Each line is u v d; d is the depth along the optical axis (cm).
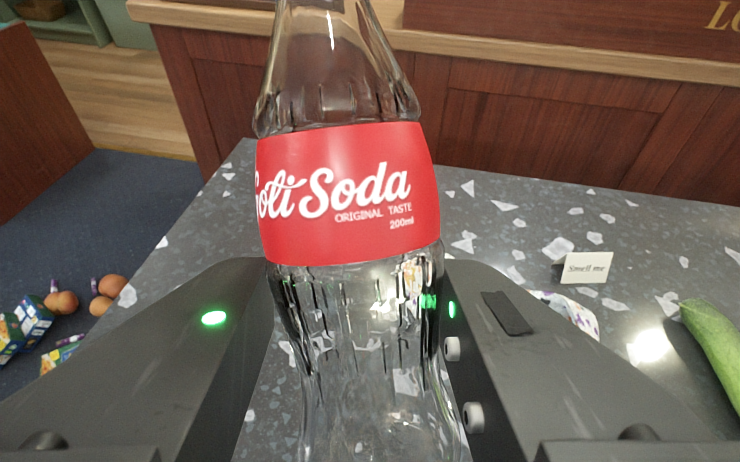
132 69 265.6
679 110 80.0
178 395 7.0
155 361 7.8
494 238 59.1
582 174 94.7
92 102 233.8
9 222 163.9
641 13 68.4
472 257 56.3
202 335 8.6
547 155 92.9
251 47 86.9
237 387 9.0
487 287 10.9
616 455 5.5
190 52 90.3
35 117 168.9
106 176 186.8
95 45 290.7
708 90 76.5
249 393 10.0
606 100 81.2
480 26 74.3
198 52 89.9
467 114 89.3
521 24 72.9
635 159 89.3
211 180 66.2
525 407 7.0
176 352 8.0
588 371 8.0
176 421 6.5
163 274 52.3
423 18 75.1
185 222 59.1
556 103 84.0
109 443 6.1
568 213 63.6
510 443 6.7
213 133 106.0
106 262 151.2
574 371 7.9
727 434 40.7
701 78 72.9
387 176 9.2
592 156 91.0
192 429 6.5
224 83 94.9
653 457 5.5
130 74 260.5
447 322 11.4
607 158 90.7
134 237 160.6
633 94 79.4
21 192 167.9
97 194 177.8
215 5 82.1
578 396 7.3
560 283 53.6
